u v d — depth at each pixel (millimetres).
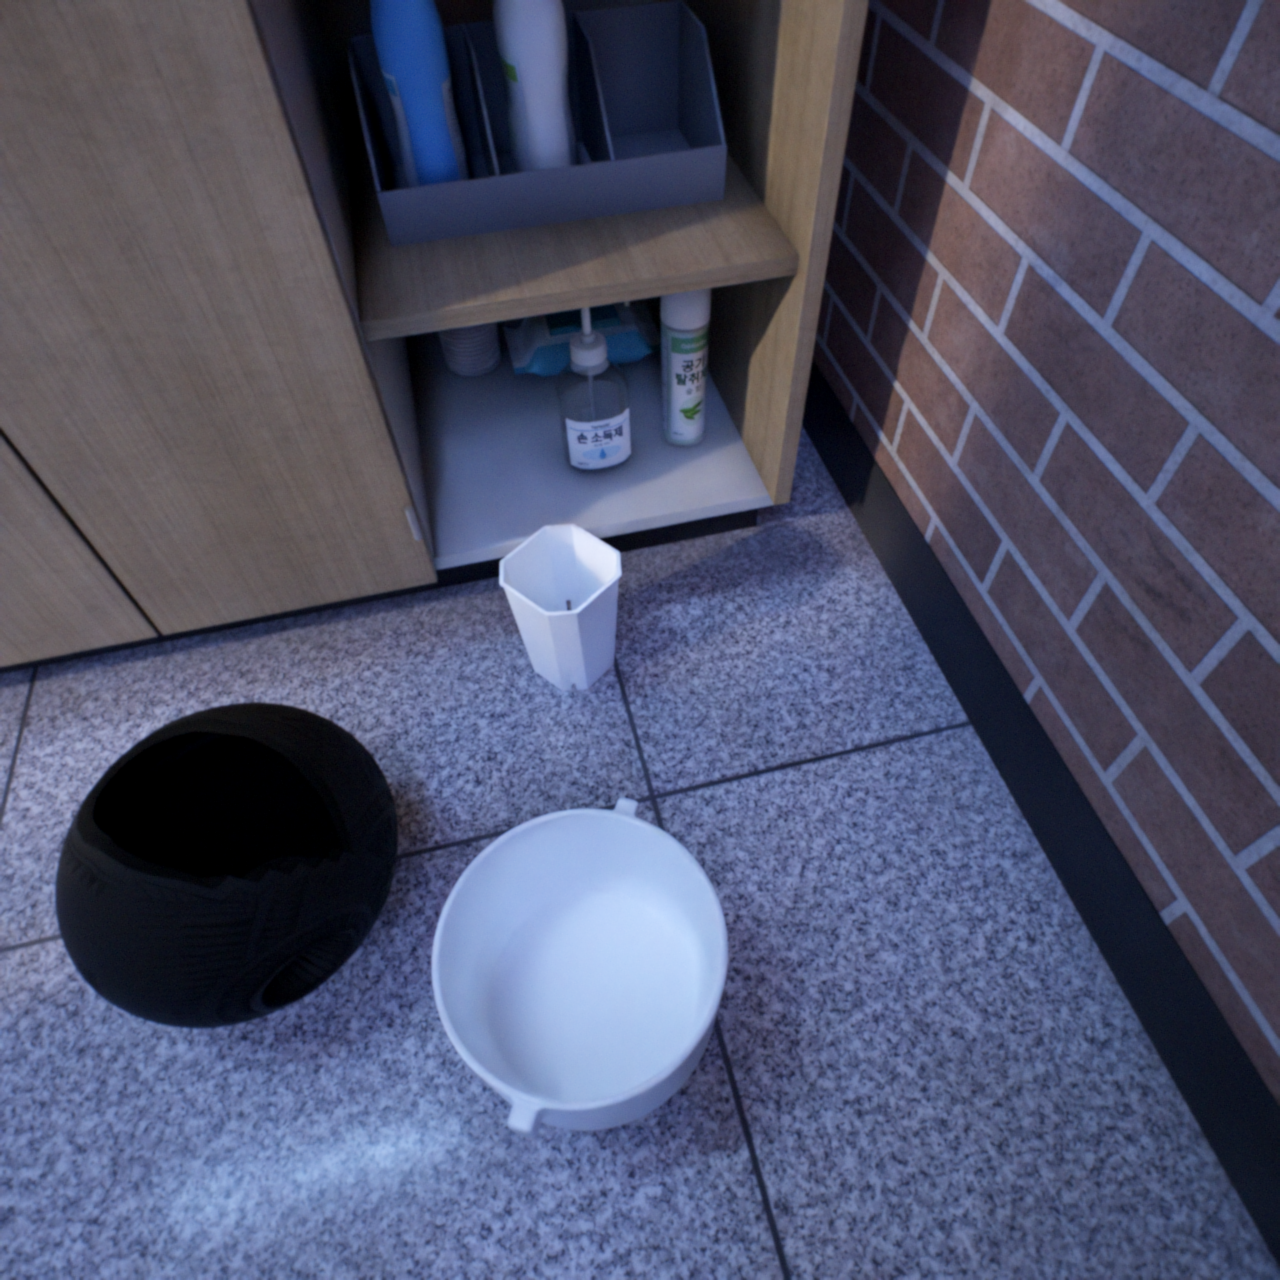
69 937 586
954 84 661
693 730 847
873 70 773
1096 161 536
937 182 711
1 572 736
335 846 752
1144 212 508
